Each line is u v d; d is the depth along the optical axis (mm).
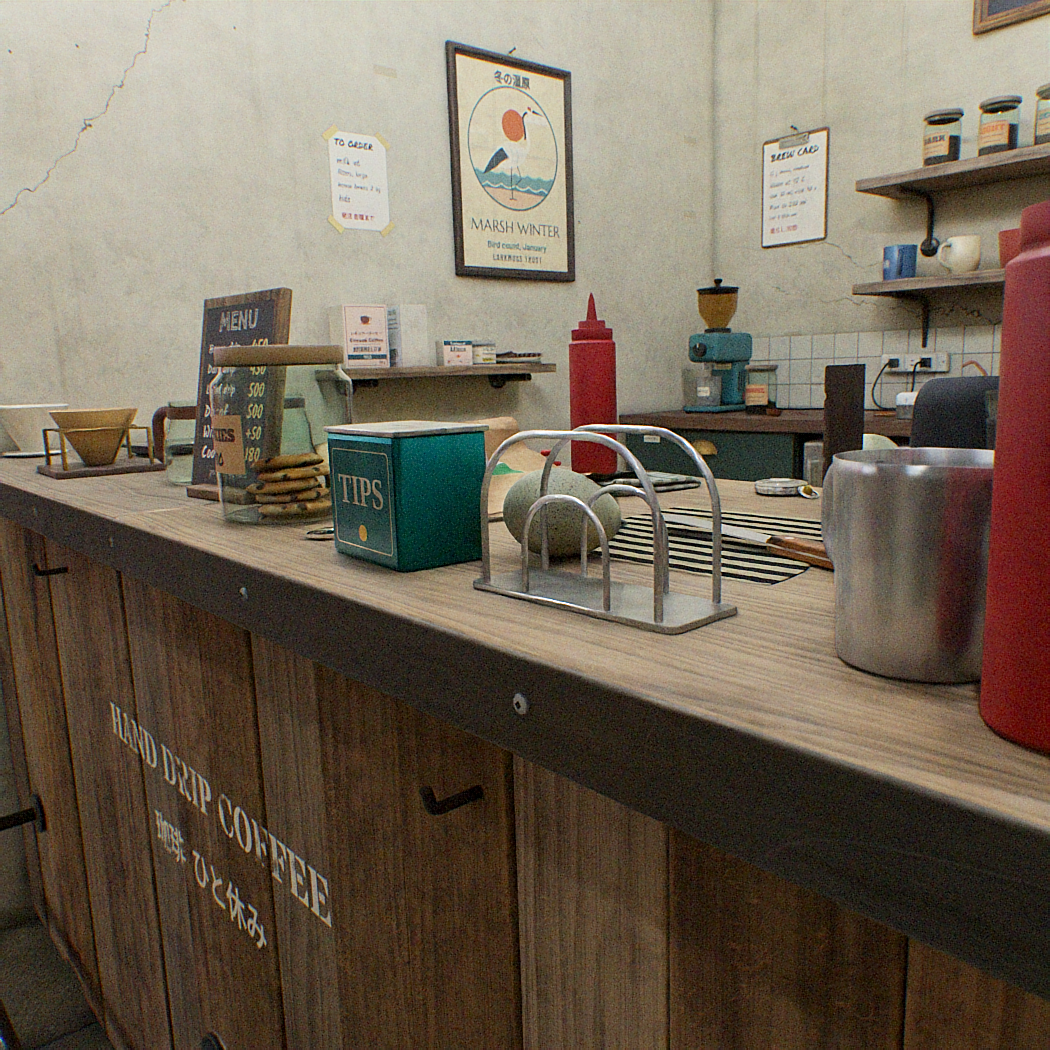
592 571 557
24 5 1611
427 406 2274
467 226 2283
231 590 651
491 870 534
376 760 627
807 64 2605
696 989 421
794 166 2673
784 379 2796
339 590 535
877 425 2112
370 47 2061
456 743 543
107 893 1292
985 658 302
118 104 1729
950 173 2140
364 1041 705
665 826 426
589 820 466
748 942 393
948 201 2362
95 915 1380
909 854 273
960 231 2349
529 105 2369
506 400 2440
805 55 2606
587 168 2539
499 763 513
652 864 435
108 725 1152
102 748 1199
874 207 2514
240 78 1876
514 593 497
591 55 2501
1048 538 272
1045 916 245
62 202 1686
